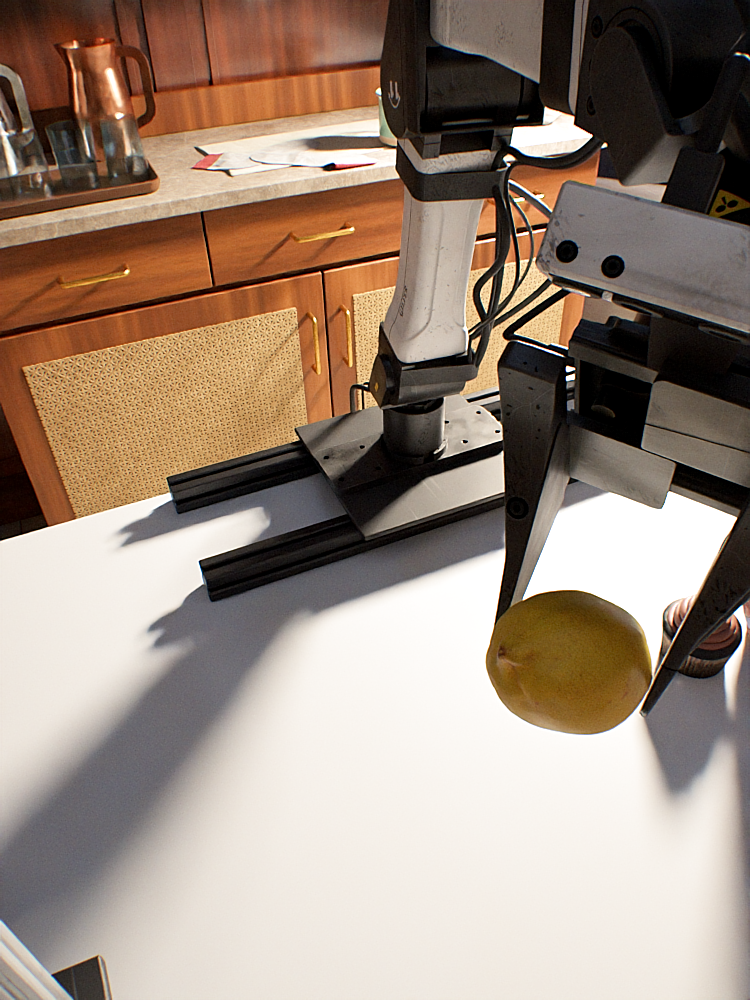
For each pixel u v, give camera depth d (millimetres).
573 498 811
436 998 458
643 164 294
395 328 677
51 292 1314
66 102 1523
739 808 546
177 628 688
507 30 394
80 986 454
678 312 201
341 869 521
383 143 1483
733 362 227
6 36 1415
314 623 689
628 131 296
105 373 1440
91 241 1291
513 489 278
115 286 1353
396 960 475
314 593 717
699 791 557
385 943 483
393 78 506
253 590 721
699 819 541
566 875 514
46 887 513
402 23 470
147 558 756
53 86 1497
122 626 690
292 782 572
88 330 1380
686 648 265
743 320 192
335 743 596
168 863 525
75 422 1474
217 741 599
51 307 1329
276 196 1354
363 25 1661
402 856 527
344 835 539
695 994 454
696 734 593
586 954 475
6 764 585
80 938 487
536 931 487
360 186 1424
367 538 722
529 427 261
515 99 508
